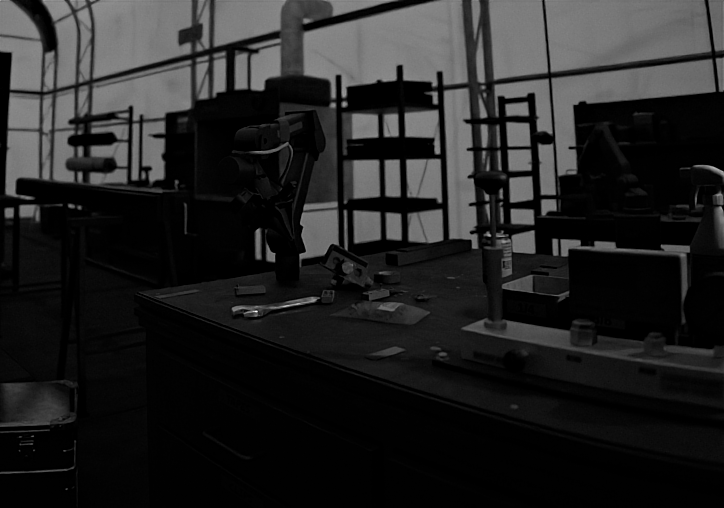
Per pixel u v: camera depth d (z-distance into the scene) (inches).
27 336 147.73
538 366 27.84
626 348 26.00
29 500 66.44
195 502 40.62
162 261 124.76
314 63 234.97
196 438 41.21
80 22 398.61
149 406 47.83
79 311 106.33
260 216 50.84
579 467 21.28
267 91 182.01
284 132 56.37
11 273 194.49
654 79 139.93
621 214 99.90
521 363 27.43
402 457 28.41
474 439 24.99
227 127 220.67
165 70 298.69
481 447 24.67
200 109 209.49
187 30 283.83
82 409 100.72
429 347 34.36
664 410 22.19
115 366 128.33
